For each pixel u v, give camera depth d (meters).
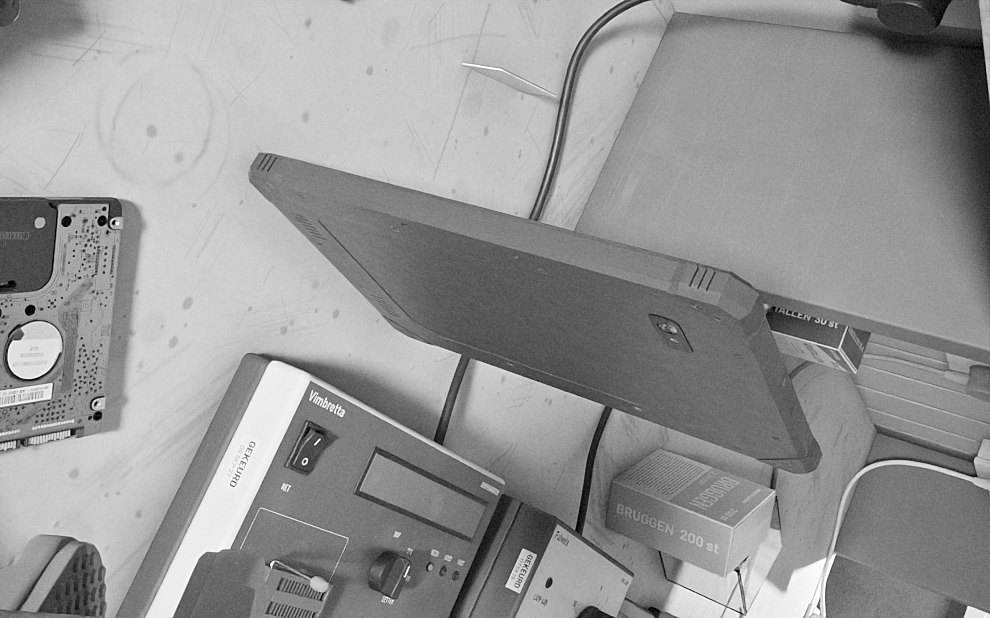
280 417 0.499
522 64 0.662
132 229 0.461
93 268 0.440
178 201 0.477
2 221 0.402
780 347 1.095
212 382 0.520
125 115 0.445
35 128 0.414
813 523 1.480
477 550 0.715
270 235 0.527
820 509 1.491
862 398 1.533
